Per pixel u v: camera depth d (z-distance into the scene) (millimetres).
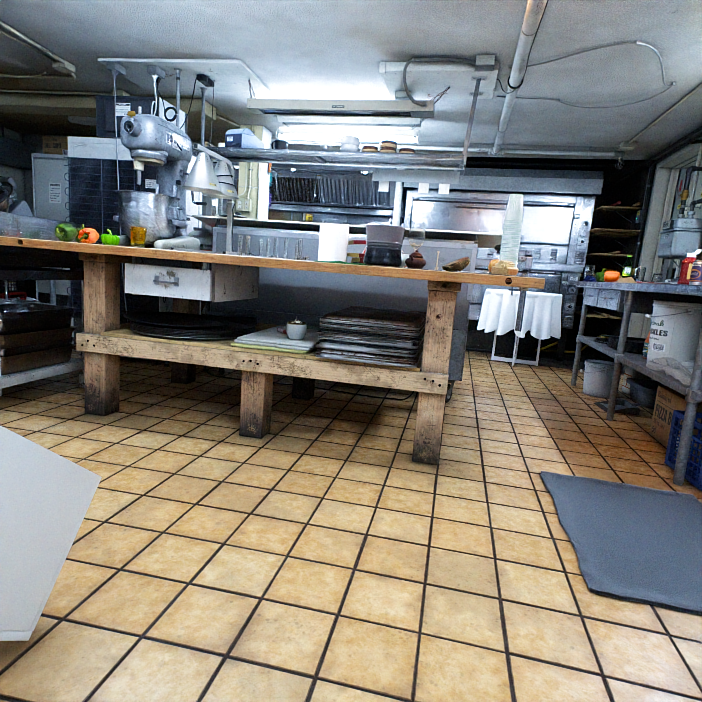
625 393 4230
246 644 1148
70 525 1180
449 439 2678
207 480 1963
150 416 2685
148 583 1333
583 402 3781
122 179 3747
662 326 2852
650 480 2333
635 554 1661
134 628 1174
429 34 2766
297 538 1602
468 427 2919
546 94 3513
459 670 1122
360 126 4596
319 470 2138
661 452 2753
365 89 3658
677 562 1637
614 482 2243
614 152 4713
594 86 3325
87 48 3363
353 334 2277
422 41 2852
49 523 1117
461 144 4956
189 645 1134
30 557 1077
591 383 4010
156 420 2625
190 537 1564
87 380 2619
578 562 1586
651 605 1418
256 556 1485
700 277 2471
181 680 1042
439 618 1282
